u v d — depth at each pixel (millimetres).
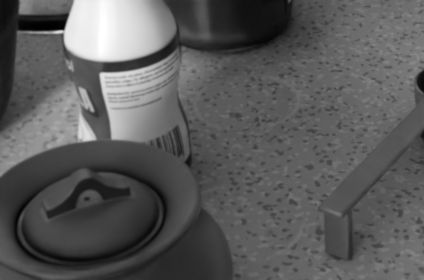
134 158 381
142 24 417
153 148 382
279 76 543
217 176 470
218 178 469
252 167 476
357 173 428
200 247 363
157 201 366
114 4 412
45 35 579
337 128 503
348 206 411
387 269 418
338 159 482
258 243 431
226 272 365
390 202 455
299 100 522
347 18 596
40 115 511
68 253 338
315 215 447
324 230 421
